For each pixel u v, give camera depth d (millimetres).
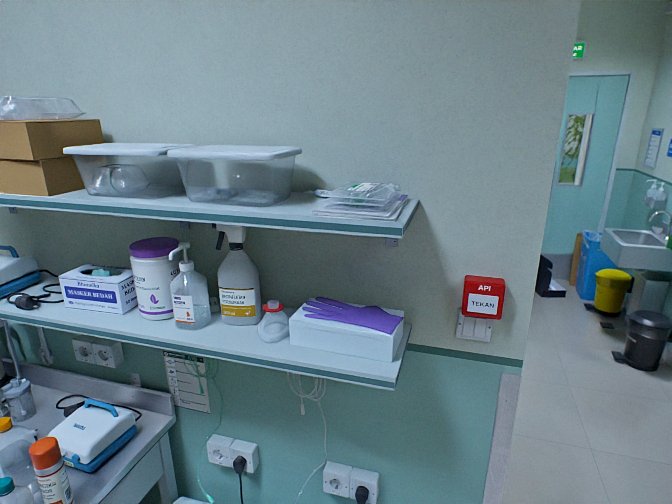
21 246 1405
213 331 1042
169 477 1455
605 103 4078
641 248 3113
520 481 2182
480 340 1030
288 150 893
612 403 2753
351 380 878
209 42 1004
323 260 1096
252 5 949
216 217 850
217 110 1052
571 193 4405
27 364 1560
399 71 903
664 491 2123
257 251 1146
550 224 4558
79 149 945
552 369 3112
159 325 1072
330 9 905
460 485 1191
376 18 884
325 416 1255
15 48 1168
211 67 1022
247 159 832
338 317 963
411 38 877
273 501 1435
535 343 3455
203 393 1366
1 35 1168
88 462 1172
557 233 4565
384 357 912
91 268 1188
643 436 2477
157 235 1227
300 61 957
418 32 870
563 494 2108
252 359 938
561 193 4433
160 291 1070
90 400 1289
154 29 1034
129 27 1051
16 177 1016
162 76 1066
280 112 1007
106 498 1196
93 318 1109
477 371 1067
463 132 904
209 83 1036
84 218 1288
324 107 973
